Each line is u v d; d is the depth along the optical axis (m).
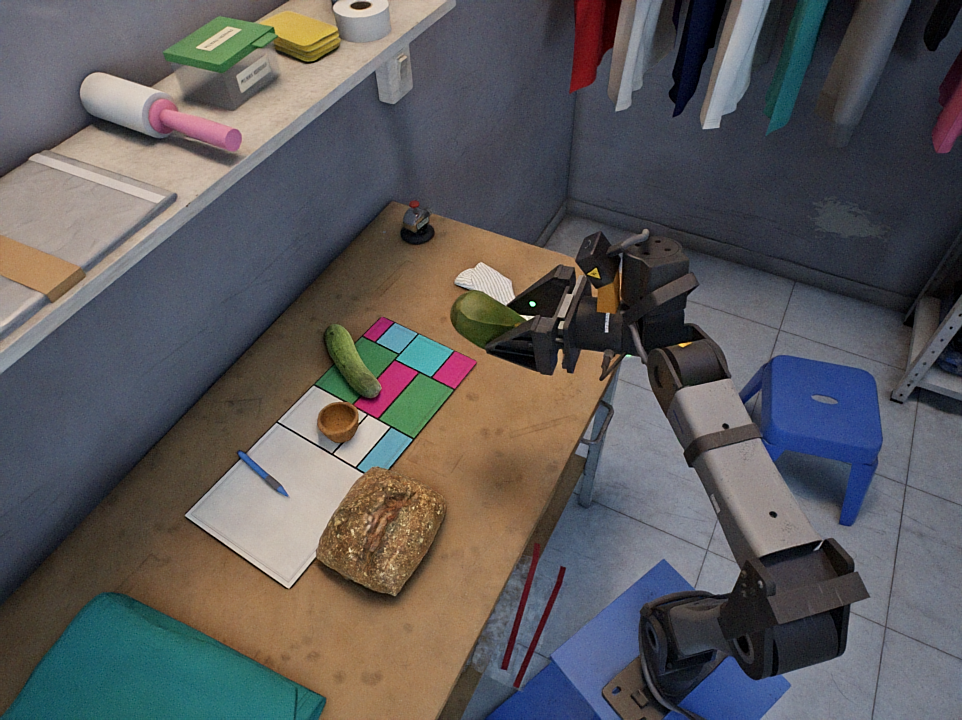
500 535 0.976
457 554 0.959
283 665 0.868
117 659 0.831
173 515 1.008
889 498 1.905
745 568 0.557
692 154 2.330
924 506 1.886
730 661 0.925
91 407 0.960
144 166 0.749
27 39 0.714
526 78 1.935
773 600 0.527
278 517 0.999
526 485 1.027
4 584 0.929
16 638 0.896
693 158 2.339
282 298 1.271
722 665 0.922
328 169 1.260
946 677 1.599
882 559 1.791
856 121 1.491
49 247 0.646
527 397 1.134
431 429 1.097
